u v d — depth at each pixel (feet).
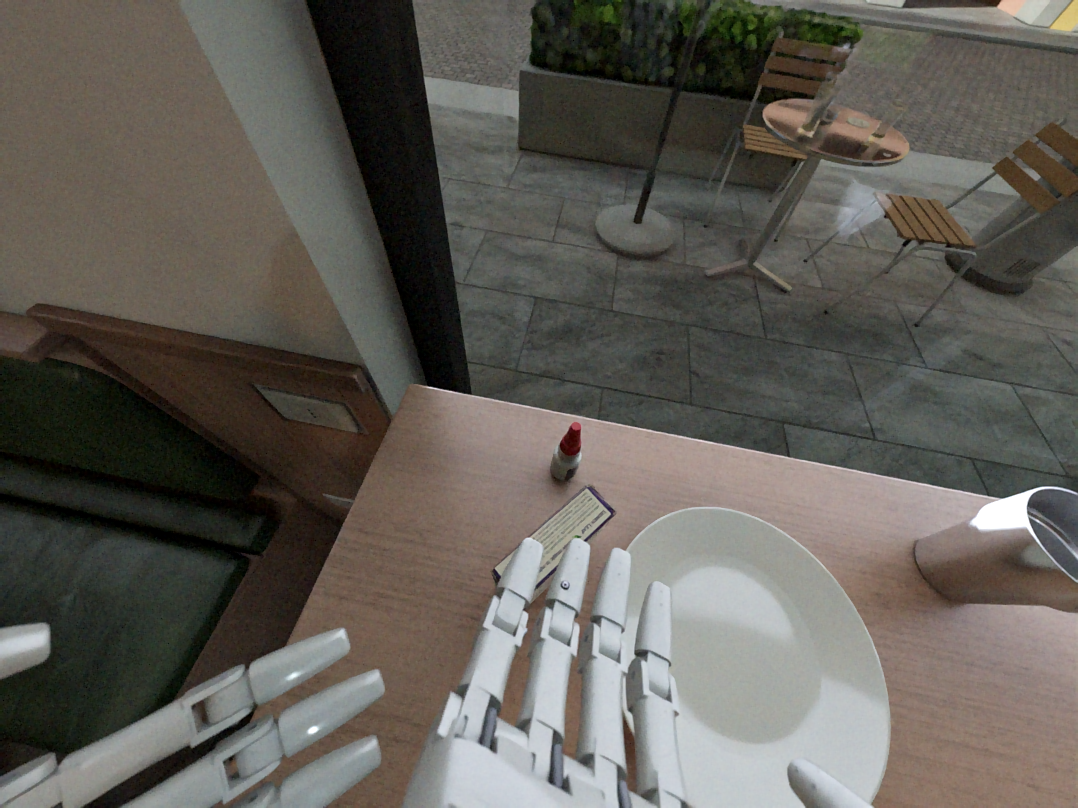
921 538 1.079
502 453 1.140
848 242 8.053
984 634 0.954
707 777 0.742
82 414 1.893
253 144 0.756
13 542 2.640
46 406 1.897
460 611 0.908
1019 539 0.799
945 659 0.918
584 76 8.043
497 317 6.196
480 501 1.056
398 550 0.974
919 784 0.790
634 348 6.016
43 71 0.712
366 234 1.198
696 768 0.748
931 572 0.994
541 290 6.619
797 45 6.713
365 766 0.435
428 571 0.951
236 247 0.994
